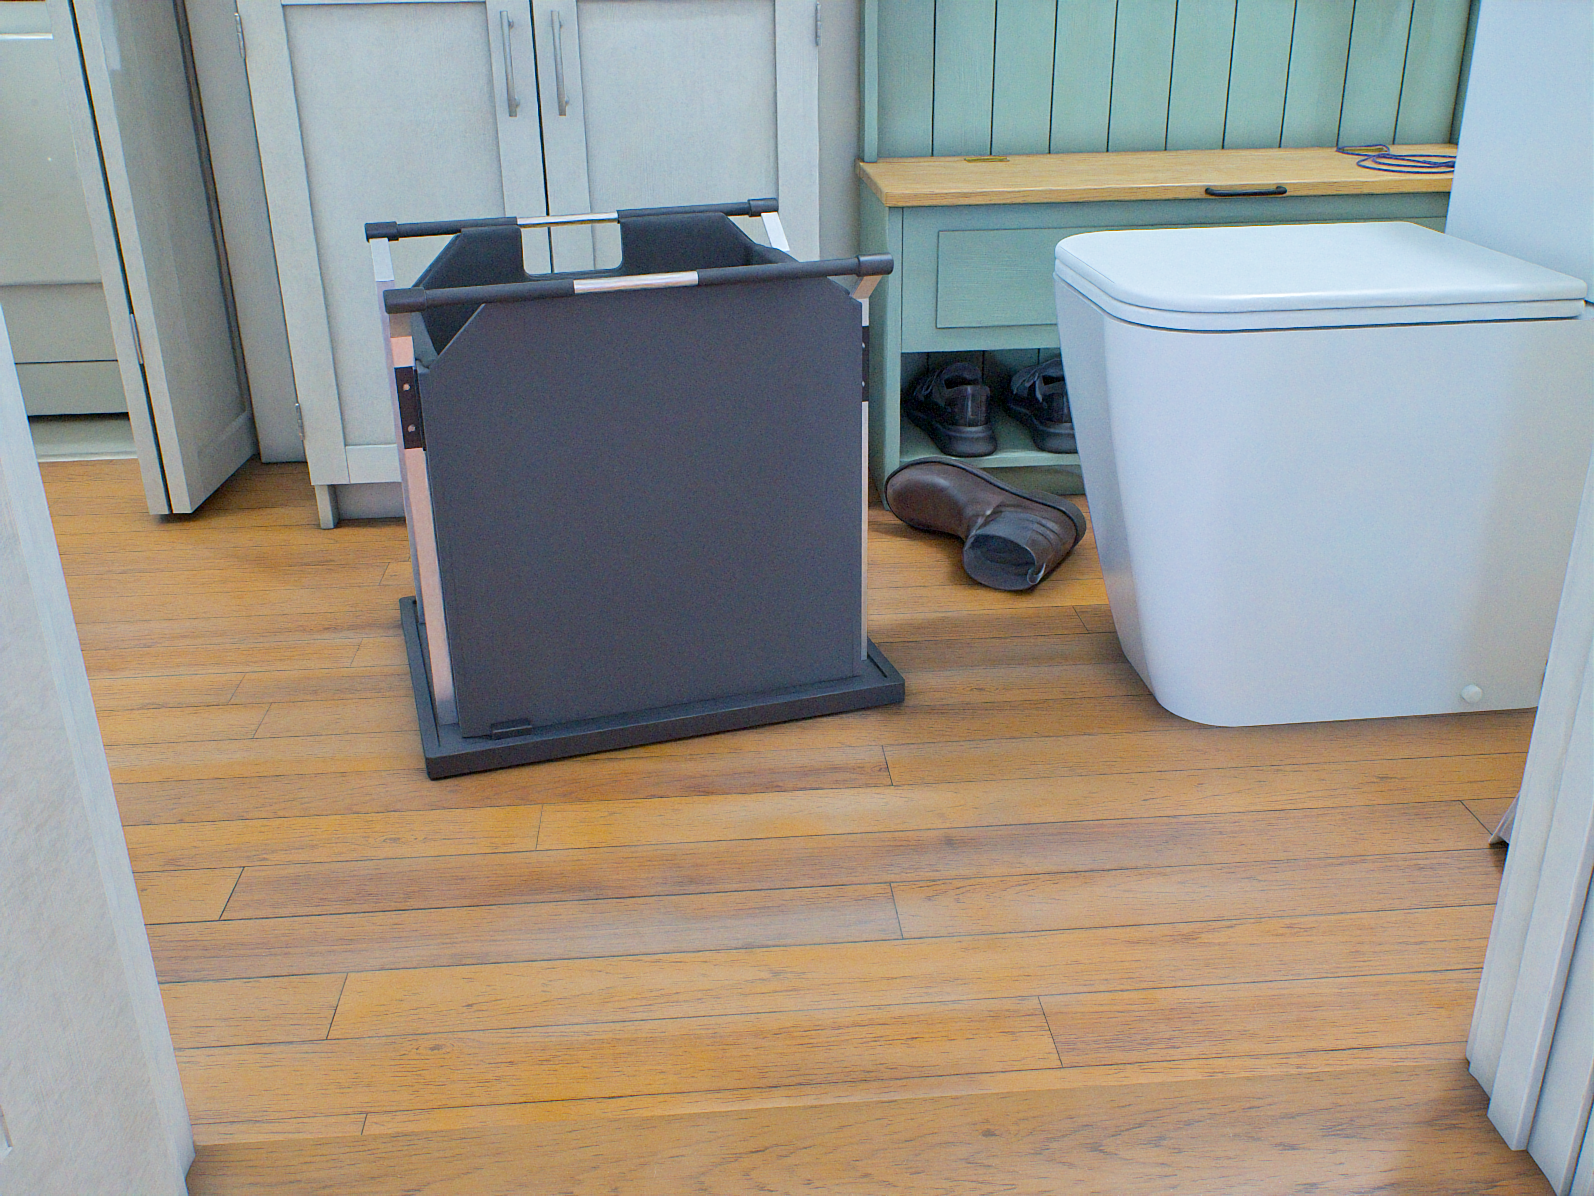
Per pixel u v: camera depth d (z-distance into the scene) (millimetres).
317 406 2069
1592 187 1415
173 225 2144
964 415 2175
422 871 1341
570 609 1504
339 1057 1115
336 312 2026
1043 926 1251
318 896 1308
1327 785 1456
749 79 1946
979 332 2098
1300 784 1458
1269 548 1460
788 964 1209
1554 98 1466
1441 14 2293
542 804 1445
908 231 2033
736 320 1442
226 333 2341
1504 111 1552
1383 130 2358
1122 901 1283
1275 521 1446
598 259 2024
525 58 1909
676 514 1500
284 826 1415
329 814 1434
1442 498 1452
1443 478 1441
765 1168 999
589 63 1923
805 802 1441
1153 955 1213
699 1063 1102
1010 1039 1122
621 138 1964
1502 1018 1029
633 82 1937
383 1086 1085
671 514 1499
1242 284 1370
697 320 1430
